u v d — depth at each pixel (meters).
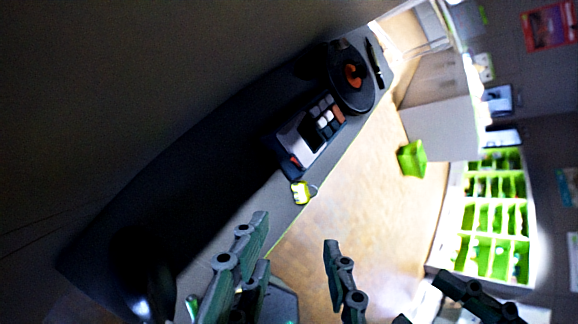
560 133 2.041
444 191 3.560
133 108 0.058
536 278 1.270
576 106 1.718
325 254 0.146
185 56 0.057
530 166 2.436
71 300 0.391
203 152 0.206
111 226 0.141
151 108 0.072
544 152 2.263
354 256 1.469
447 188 3.489
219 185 0.216
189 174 0.196
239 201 0.230
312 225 1.207
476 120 1.486
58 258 0.090
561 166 1.768
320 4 0.094
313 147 0.249
